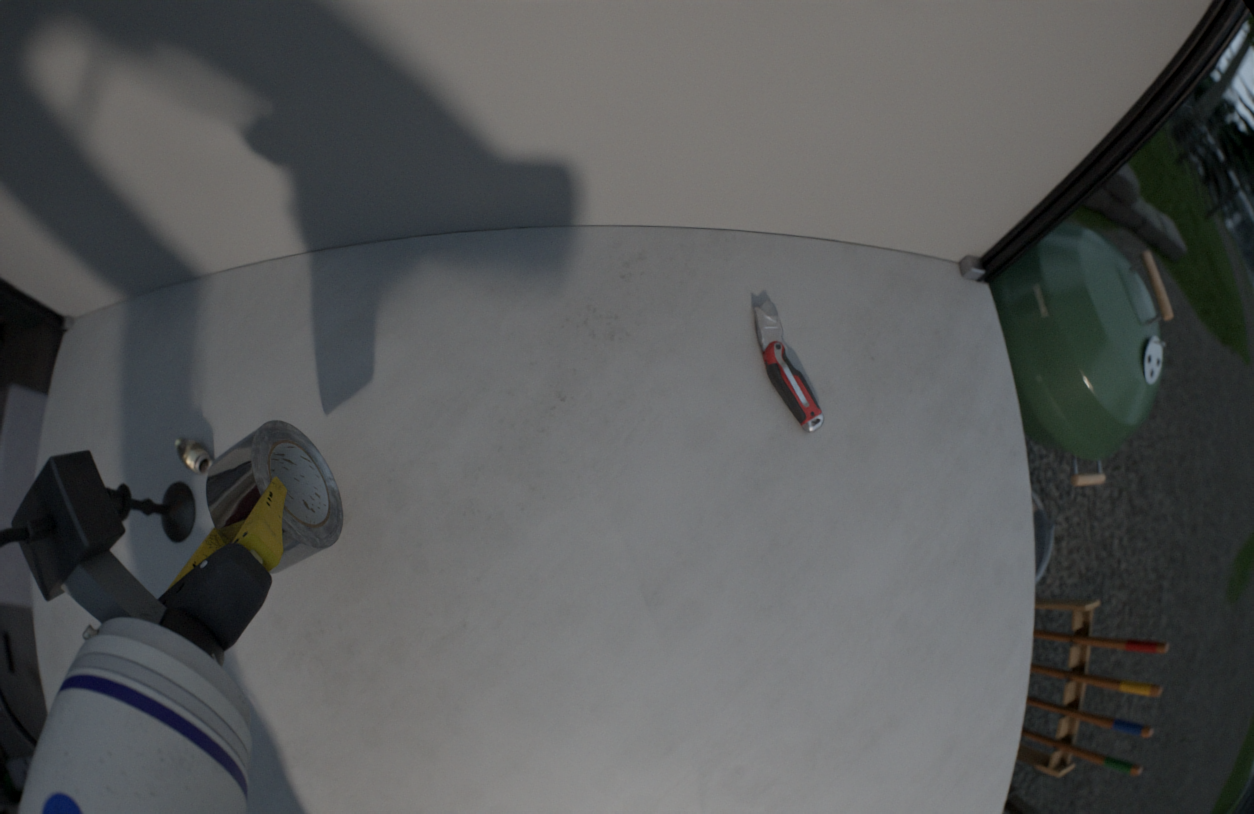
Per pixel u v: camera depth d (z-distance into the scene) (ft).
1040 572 2.938
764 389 1.687
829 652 1.461
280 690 1.408
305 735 1.366
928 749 1.338
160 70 0.671
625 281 1.791
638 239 1.839
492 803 1.332
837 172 1.437
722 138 1.351
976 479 1.599
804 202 1.631
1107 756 1.333
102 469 1.610
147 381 1.726
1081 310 1.514
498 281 1.795
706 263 1.812
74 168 0.803
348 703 1.411
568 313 1.759
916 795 1.286
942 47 0.800
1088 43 0.498
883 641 1.462
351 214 1.653
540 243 1.836
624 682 1.451
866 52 0.909
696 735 1.401
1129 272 1.385
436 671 1.454
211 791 0.303
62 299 1.598
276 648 1.450
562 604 1.515
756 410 1.668
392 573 1.534
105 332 1.820
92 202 1.035
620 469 1.621
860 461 1.622
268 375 1.716
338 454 1.634
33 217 0.863
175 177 1.150
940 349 1.734
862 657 1.451
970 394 1.686
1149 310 1.330
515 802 1.336
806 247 1.839
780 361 1.636
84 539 0.351
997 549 1.527
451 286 1.794
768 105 1.185
